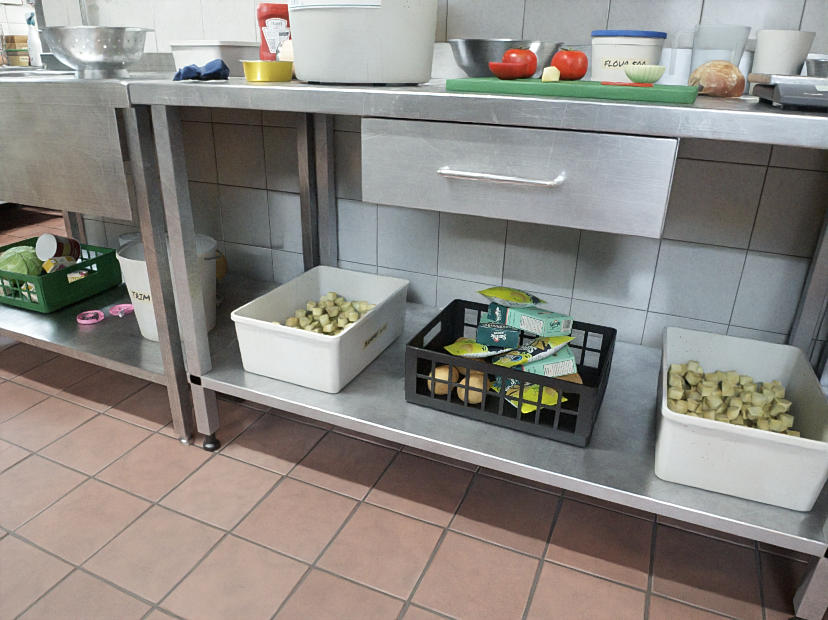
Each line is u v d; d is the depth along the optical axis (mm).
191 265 1288
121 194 1237
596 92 859
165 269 1317
